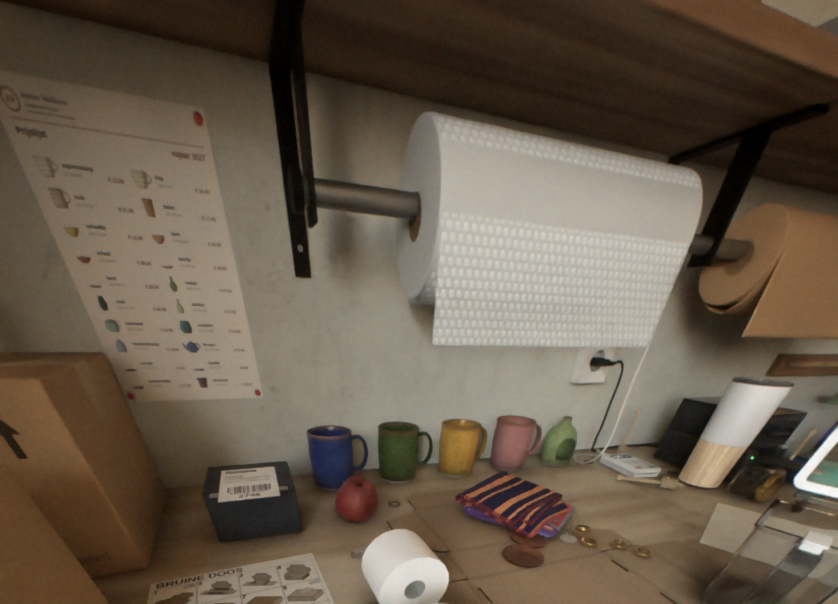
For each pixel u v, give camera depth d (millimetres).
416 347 617
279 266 492
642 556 476
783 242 529
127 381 515
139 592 393
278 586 408
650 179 422
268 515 476
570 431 732
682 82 390
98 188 400
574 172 390
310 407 622
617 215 421
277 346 550
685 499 651
